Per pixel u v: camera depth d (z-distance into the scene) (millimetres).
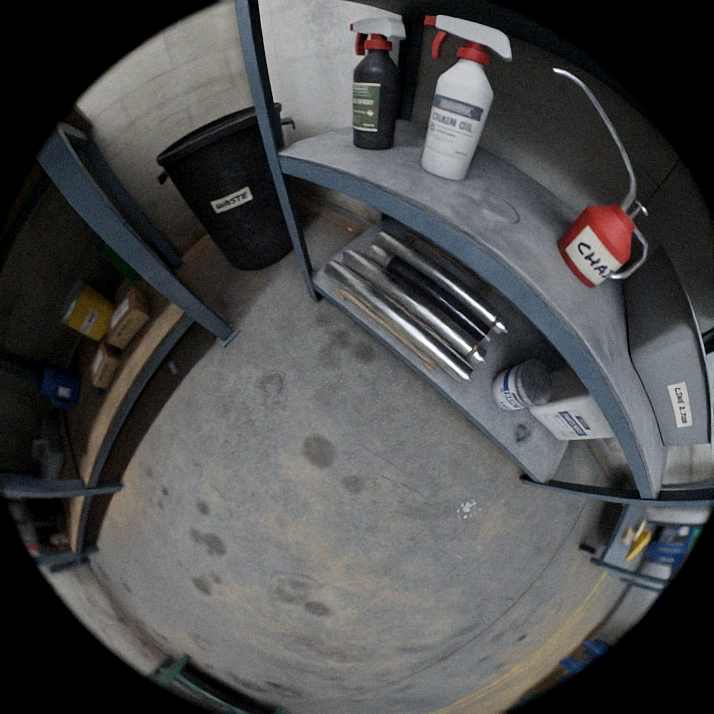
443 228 194
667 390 80
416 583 439
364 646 320
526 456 455
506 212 194
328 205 845
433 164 195
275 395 621
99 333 411
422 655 278
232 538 473
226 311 705
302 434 590
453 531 498
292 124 364
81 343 424
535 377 392
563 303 155
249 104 423
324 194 799
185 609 292
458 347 497
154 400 597
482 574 431
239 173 372
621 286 182
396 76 111
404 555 478
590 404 284
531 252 174
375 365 652
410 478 556
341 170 210
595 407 277
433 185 201
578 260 154
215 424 587
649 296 106
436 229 201
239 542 470
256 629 323
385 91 134
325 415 607
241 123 245
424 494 540
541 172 236
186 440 564
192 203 405
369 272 542
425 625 359
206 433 576
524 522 486
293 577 442
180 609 282
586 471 519
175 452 547
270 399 617
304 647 304
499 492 531
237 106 397
